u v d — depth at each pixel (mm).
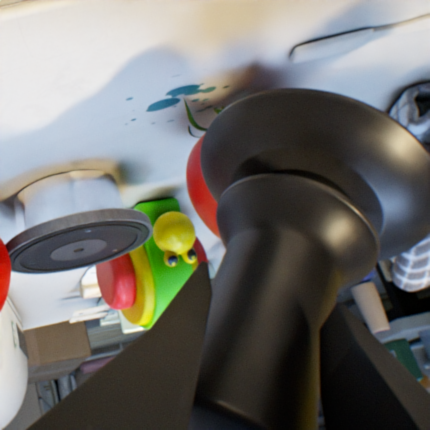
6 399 503
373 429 126
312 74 300
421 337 1873
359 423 131
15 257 341
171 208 403
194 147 287
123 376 107
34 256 347
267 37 264
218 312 165
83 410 97
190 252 381
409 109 325
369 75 313
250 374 147
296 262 172
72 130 302
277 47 272
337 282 178
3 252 325
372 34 273
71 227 318
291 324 160
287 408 144
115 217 320
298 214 180
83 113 289
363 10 260
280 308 163
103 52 250
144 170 362
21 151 311
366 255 182
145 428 97
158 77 275
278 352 154
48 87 264
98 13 227
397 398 121
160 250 397
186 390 108
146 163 354
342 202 179
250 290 167
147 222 336
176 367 113
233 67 280
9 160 317
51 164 330
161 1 228
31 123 288
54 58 247
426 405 121
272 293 166
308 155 192
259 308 162
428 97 333
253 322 159
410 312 1686
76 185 336
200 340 123
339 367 142
